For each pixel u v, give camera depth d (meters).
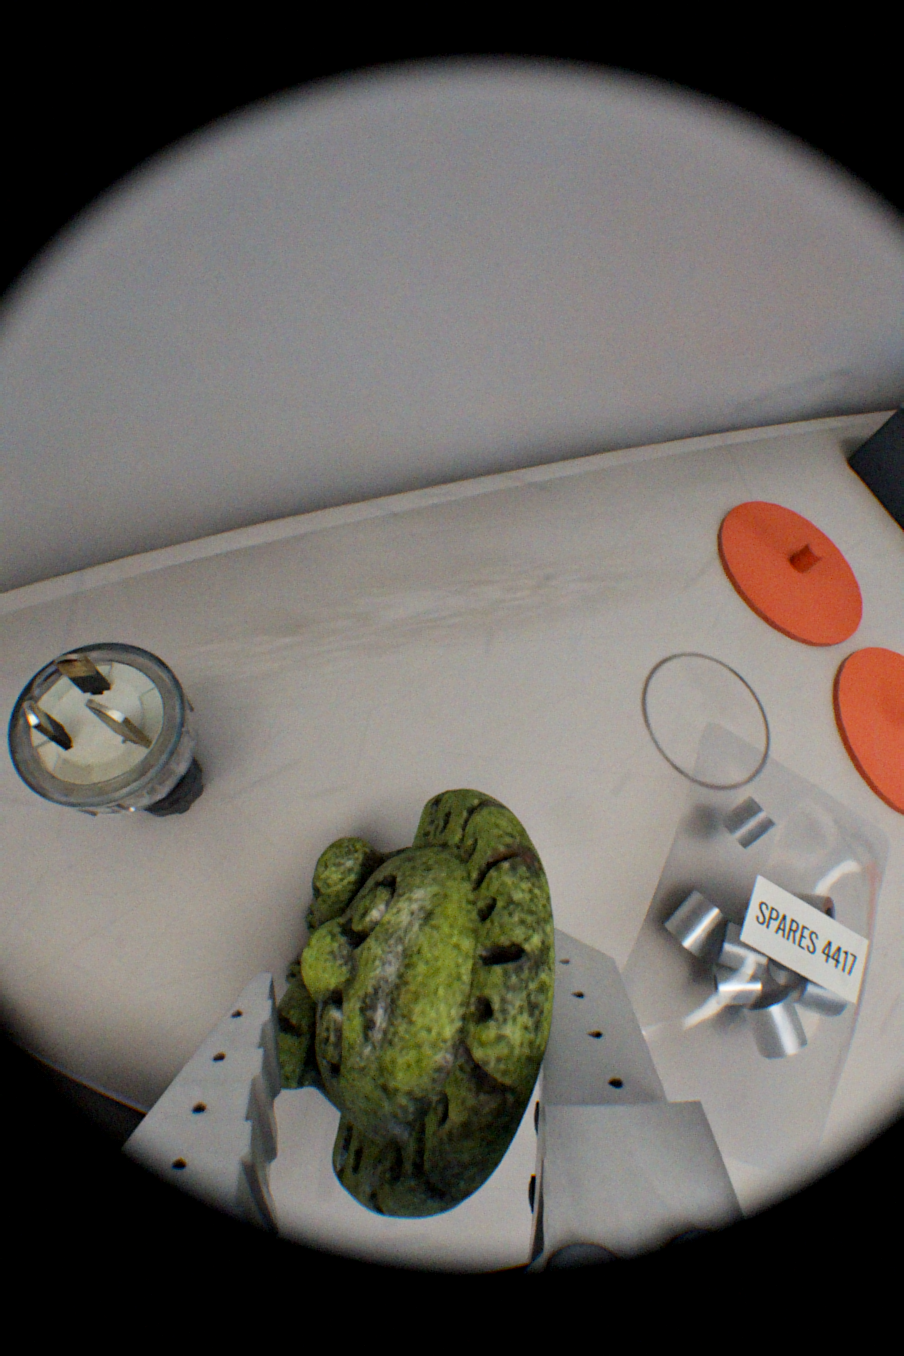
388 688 0.208
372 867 0.125
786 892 0.165
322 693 0.200
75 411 0.154
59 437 0.158
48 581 0.191
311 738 0.192
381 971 0.079
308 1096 0.144
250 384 0.179
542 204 0.166
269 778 0.182
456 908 0.082
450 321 0.195
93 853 0.157
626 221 0.185
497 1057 0.065
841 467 0.371
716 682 0.250
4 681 0.171
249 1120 0.060
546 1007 0.070
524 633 0.235
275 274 0.149
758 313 0.267
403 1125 0.070
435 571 0.238
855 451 0.389
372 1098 0.072
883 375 0.402
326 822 0.181
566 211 0.172
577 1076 0.066
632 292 0.220
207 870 0.165
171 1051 0.139
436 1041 0.070
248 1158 0.053
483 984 0.071
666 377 0.285
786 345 0.306
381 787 0.190
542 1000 0.070
